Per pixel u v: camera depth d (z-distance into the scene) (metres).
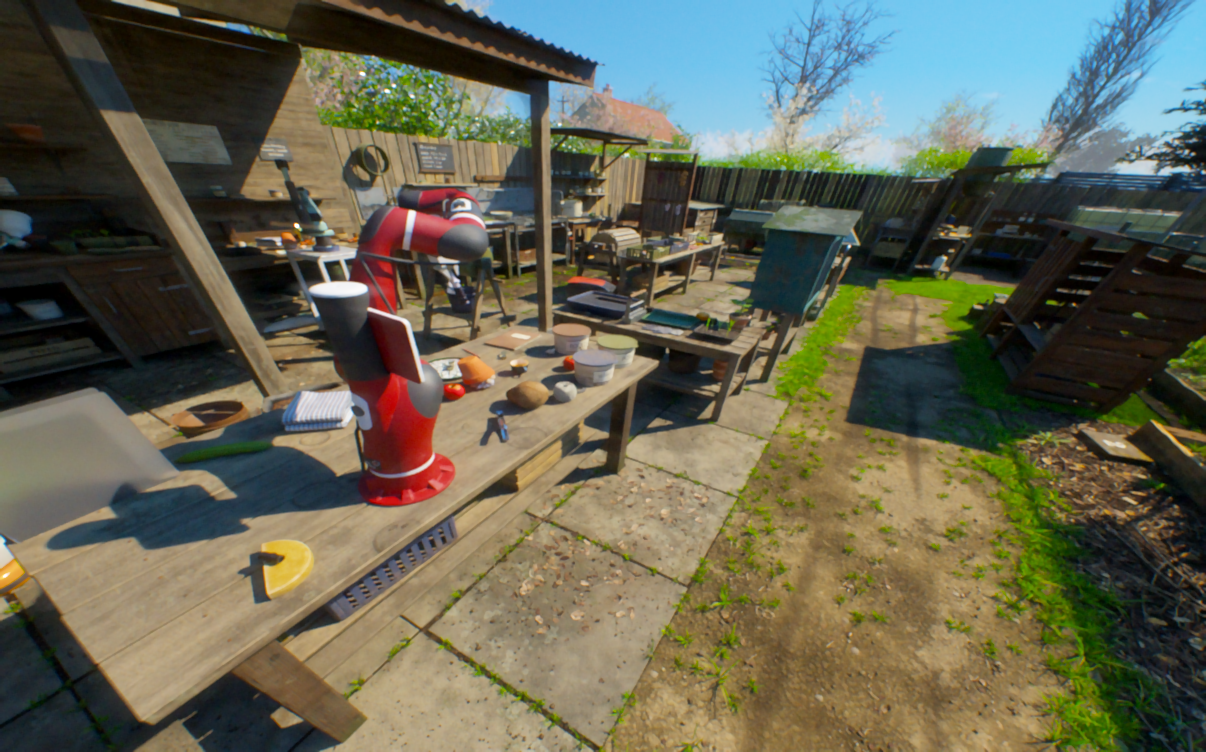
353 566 0.797
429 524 0.915
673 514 1.849
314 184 3.683
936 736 1.154
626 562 1.608
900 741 1.137
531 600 1.447
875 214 8.924
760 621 1.426
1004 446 2.440
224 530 0.857
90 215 2.727
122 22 2.523
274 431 1.168
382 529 0.880
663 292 5.305
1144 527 1.933
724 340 2.329
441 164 4.659
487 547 1.637
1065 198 7.485
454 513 1.524
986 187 7.253
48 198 2.448
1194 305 2.414
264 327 3.396
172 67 2.753
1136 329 2.585
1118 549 1.797
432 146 4.490
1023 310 3.525
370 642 1.294
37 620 1.302
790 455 2.298
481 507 1.557
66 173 2.579
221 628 0.681
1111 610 1.539
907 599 1.533
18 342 2.576
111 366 2.799
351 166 3.946
